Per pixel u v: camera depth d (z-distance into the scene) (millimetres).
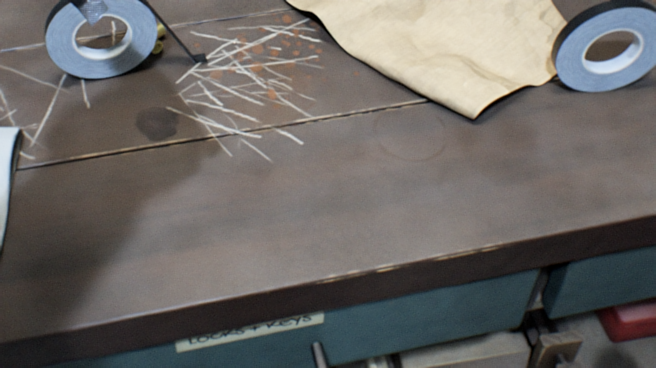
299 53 754
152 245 589
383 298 599
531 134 670
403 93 710
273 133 675
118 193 627
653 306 1171
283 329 625
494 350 1130
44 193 628
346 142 666
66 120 690
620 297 715
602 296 707
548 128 675
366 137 670
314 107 698
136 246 589
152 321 553
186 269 573
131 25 698
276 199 621
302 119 687
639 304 1174
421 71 700
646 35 668
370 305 630
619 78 699
